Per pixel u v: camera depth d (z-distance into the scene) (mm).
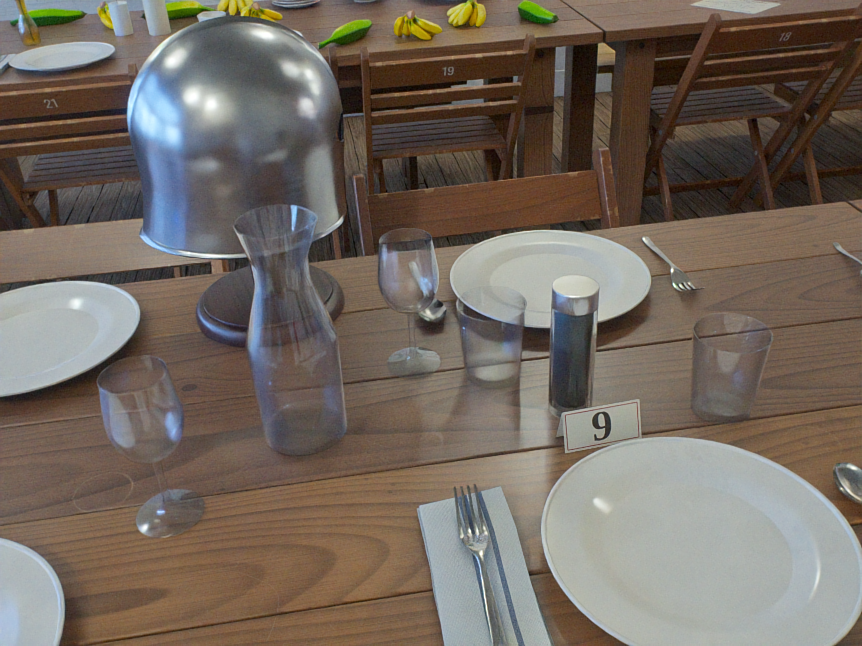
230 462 907
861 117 3867
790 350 1033
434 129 2696
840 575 719
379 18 2643
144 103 958
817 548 746
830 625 677
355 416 964
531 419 944
